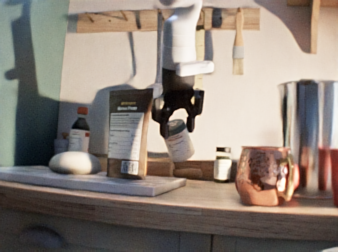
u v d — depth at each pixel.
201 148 1.239
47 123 1.292
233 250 0.626
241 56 1.168
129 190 0.709
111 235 0.677
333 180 0.641
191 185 1.000
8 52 1.067
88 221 0.688
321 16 1.180
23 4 1.117
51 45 1.289
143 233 0.664
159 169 1.063
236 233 0.589
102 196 0.659
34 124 1.217
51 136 1.319
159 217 0.618
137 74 1.307
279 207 0.628
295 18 1.199
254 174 0.630
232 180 1.189
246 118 1.214
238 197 0.763
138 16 1.303
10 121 1.095
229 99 1.230
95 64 1.345
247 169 0.639
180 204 0.620
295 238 0.567
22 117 1.152
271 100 1.200
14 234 0.732
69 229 0.696
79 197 0.652
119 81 1.319
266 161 0.626
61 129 1.357
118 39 1.332
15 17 1.085
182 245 0.646
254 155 0.637
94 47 1.351
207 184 1.059
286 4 1.209
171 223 0.613
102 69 1.337
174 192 0.803
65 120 1.356
